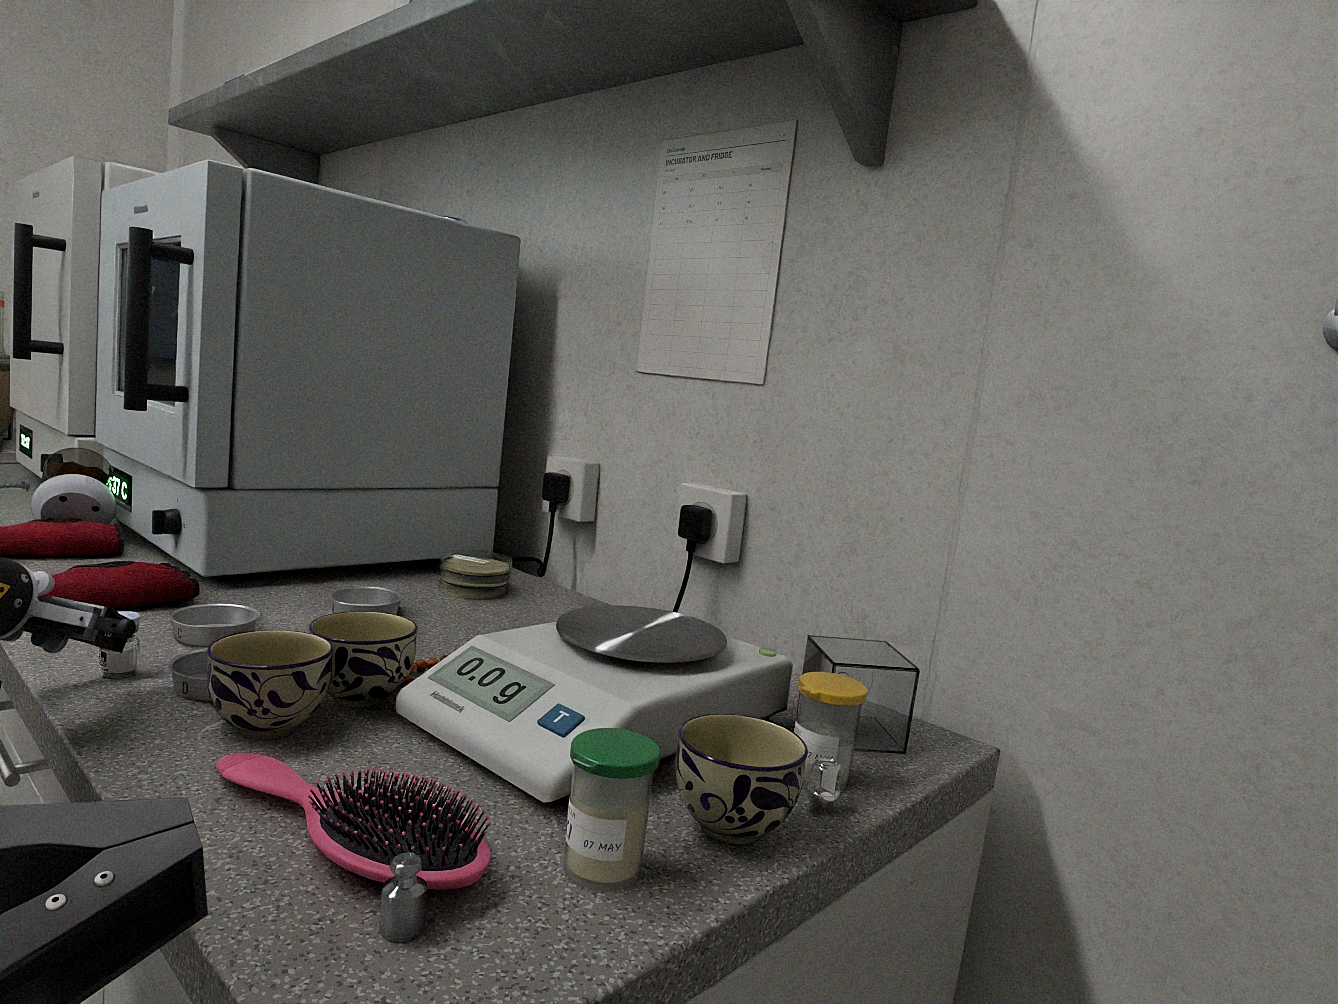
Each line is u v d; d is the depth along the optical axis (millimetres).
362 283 1012
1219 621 678
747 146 983
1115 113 720
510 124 1293
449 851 448
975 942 825
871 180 880
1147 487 712
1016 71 776
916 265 849
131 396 882
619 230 1137
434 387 1109
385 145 1548
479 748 587
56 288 1250
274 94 1334
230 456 948
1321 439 630
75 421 1229
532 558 1248
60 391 1246
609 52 1015
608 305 1155
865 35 804
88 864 195
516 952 414
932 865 678
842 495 915
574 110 1192
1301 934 644
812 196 930
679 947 433
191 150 2239
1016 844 795
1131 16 708
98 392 1174
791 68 943
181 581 879
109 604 826
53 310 1266
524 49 1035
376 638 732
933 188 834
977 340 809
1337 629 626
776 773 513
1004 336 791
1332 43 616
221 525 943
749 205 984
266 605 918
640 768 464
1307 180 630
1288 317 641
